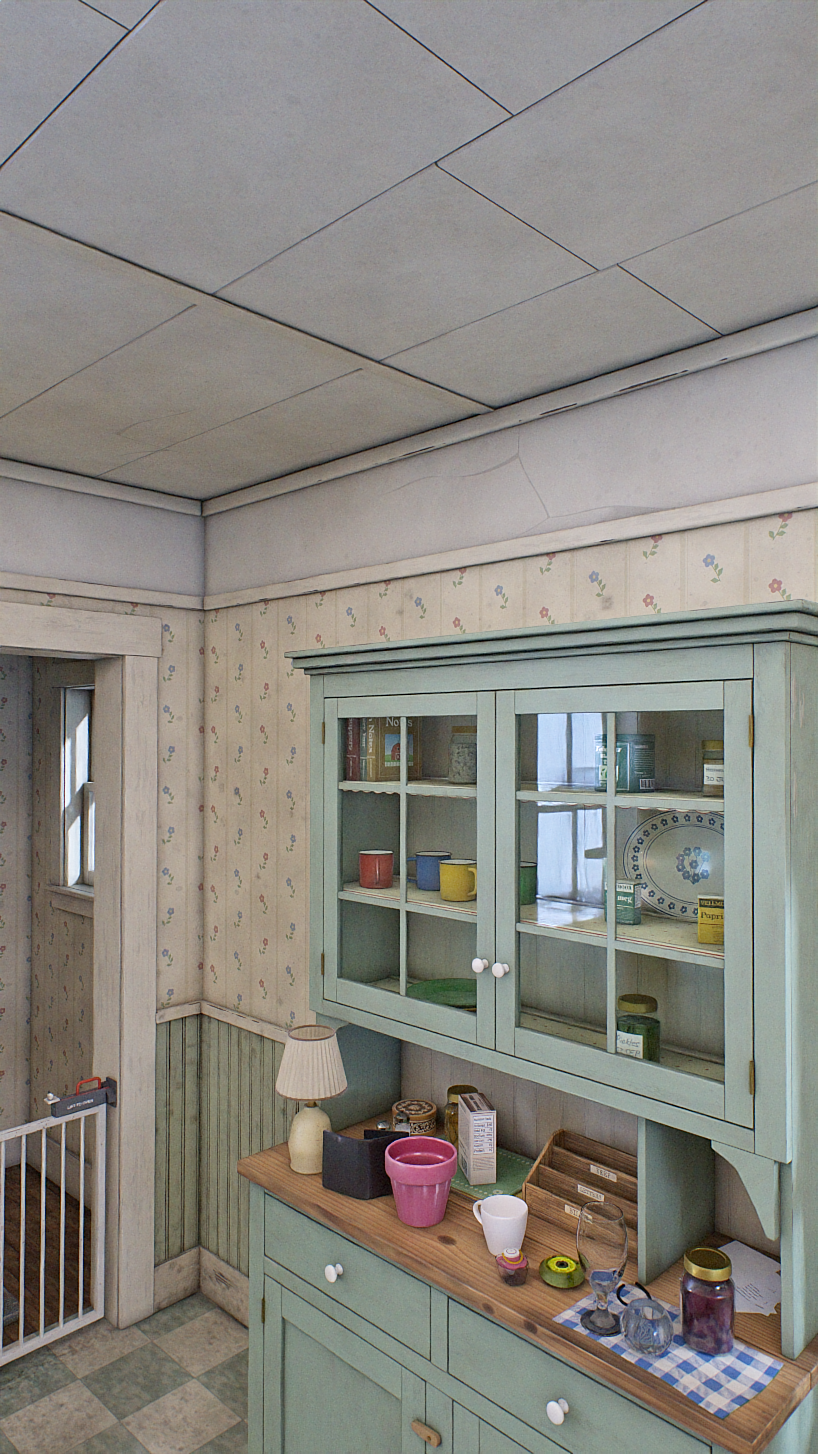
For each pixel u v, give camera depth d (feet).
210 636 10.075
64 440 8.086
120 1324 9.407
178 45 3.490
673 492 6.249
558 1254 5.623
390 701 6.624
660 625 5.033
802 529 5.647
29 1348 8.902
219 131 3.973
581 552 6.752
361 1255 6.034
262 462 8.706
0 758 12.862
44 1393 8.516
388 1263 5.863
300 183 4.337
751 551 5.867
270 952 9.303
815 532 5.594
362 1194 6.274
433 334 5.943
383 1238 5.795
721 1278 4.717
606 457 6.615
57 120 3.912
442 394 6.898
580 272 5.154
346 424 7.628
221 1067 9.834
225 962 9.845
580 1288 5.281
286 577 9.163
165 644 9.824
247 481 9.329
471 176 4.281
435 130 3.961
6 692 12.922
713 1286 4.797
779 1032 4.671
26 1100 13.115
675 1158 5.552
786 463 5.722
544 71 3.616
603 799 5.402
